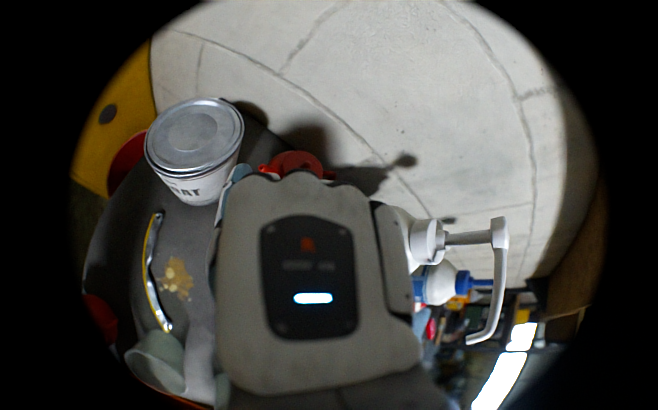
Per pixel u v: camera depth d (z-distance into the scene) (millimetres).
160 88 199
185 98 247
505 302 835
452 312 758
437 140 202
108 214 88
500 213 248
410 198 342
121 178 270
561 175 97
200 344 143
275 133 310
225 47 122
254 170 265
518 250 301
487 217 277
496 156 167
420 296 247
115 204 100
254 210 53
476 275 562
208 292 184
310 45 127
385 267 52
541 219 185
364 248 53
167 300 137
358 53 127
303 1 53
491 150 165
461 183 246
